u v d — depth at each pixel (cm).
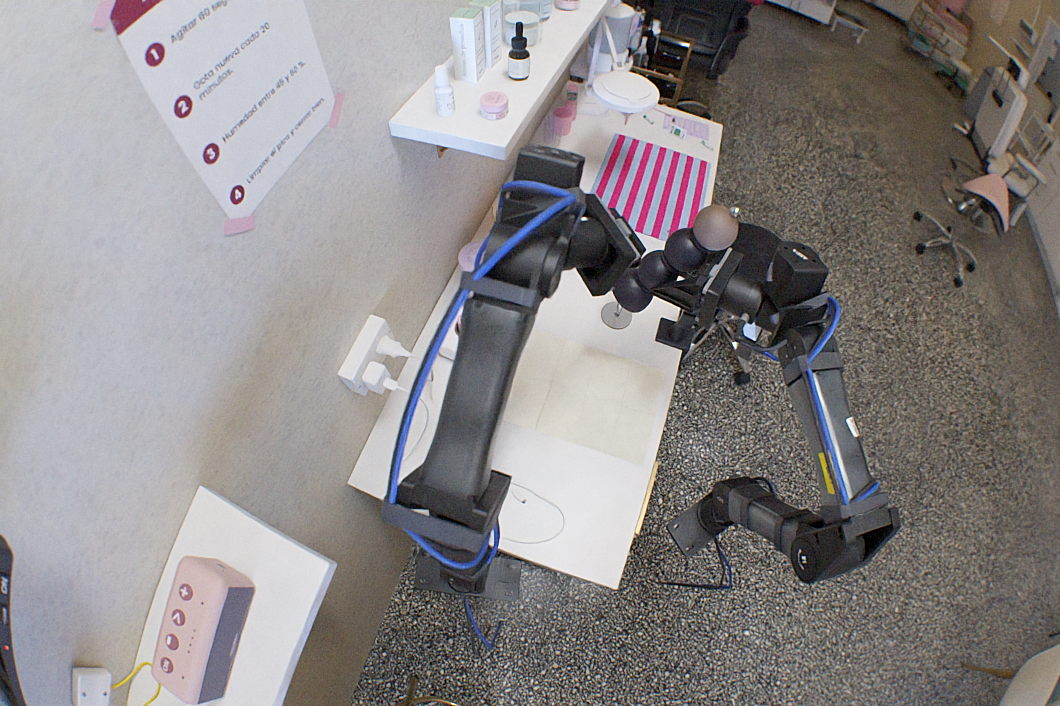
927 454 165.1
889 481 159.8
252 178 38.5
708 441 166.7
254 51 31.6
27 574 18.4
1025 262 231.9
